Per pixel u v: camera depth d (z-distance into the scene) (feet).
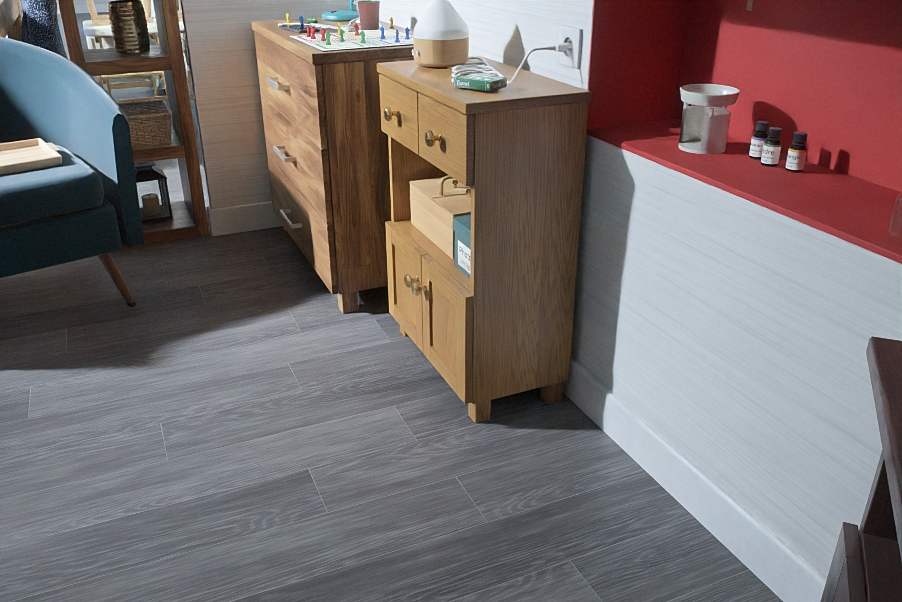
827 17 4.385
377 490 5.280
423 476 5.410
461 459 5.579
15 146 7.651
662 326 5.040
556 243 5.569
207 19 8.598
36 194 6.771
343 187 7.086
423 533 4.906
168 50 8.624
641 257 5.115
